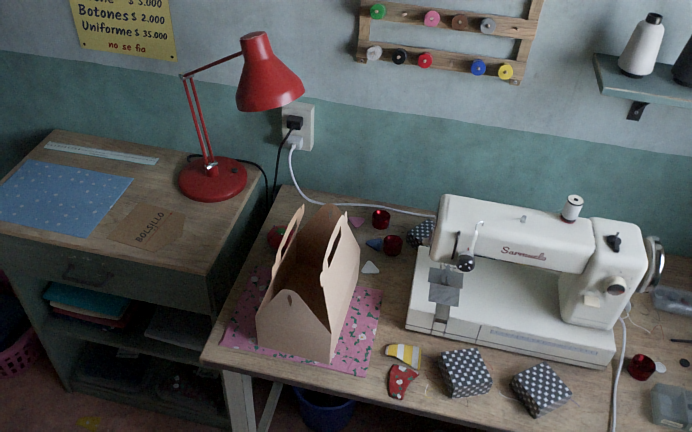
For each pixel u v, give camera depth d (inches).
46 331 64.05
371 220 54.97
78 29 51.93
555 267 39.72
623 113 45.62
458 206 40.87
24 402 70.48
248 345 43.71
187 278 48.90
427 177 54.05
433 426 70.72
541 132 48.44
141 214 51.33
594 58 42.47
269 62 40.44
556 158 49.76
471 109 48.46
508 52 44.57
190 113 55.57
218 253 48.99
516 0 41.87
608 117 46.14
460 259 40.02
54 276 53.40
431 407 40.56
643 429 39.88
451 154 51.80
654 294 49.13
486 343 43.97
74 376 70.57
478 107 48.19
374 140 52.62
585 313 41.41
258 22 47.56
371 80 48.71
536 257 39.48
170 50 51.20
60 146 58.33
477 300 44.28
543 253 39.10
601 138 47.52
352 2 44.73
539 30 42.91
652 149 47.11
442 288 45.01
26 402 70.50
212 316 53.22
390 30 45.56
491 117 48.53
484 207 40.91
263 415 64.13
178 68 52.48
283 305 39.02
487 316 43.16
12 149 64.80
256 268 49.63
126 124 58.37
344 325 45.48
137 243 48.61
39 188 53.41
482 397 41.33
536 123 47.97
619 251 38.12
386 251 51.33
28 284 59.48
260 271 49.39
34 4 51.42
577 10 41.31
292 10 46.20
